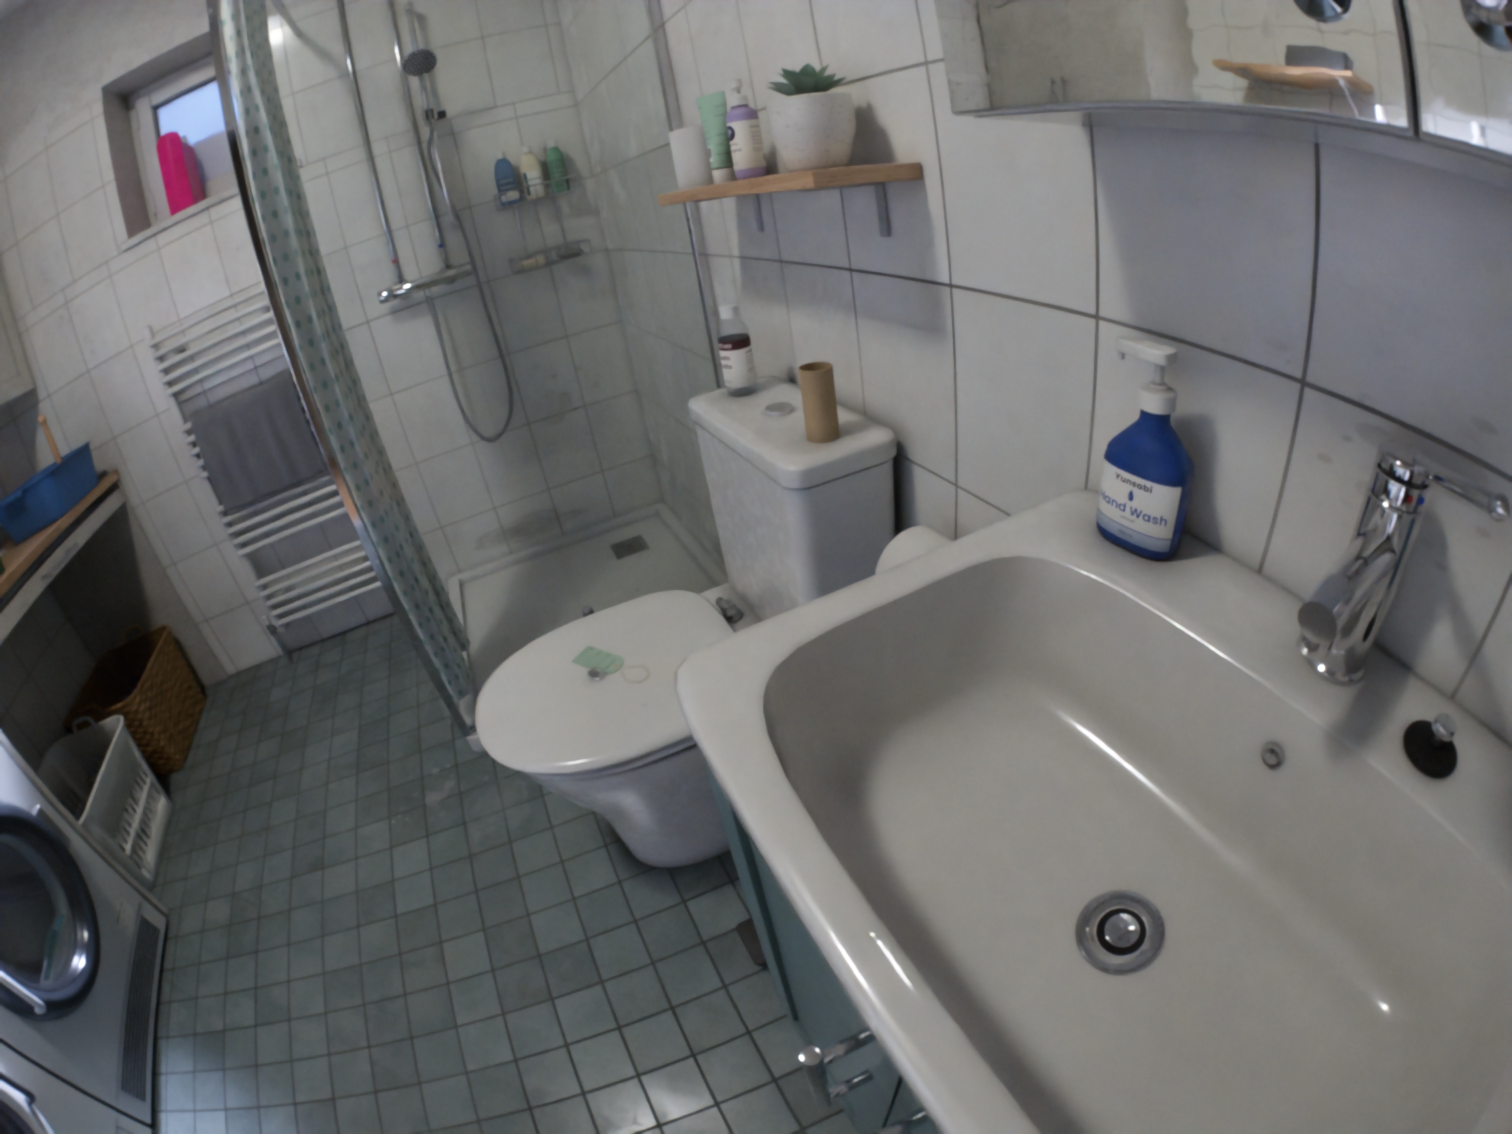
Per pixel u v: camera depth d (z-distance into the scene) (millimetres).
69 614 1570
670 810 1052
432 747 1574
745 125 749
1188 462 405
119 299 1316
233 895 1161
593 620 1168
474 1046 881
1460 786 195
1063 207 466
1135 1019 279
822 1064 267
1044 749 480
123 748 1255
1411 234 201
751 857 508
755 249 1035
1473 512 215
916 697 507
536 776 911
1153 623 409
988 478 715
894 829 449
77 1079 475
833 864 298
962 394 705
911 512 900
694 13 860
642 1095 797
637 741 902
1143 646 421
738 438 905
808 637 454
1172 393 395
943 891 398
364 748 1594
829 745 481
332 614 2083
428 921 1121
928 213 629
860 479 835
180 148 1215
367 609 2134
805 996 575
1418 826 206
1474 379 193
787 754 441
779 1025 885
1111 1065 259
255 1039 838
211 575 1821
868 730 495
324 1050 844
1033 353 577
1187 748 391
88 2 761
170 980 922
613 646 1089
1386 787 232
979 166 531
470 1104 779
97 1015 642
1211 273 362
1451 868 176
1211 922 313
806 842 312
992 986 328
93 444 1445
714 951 1025
